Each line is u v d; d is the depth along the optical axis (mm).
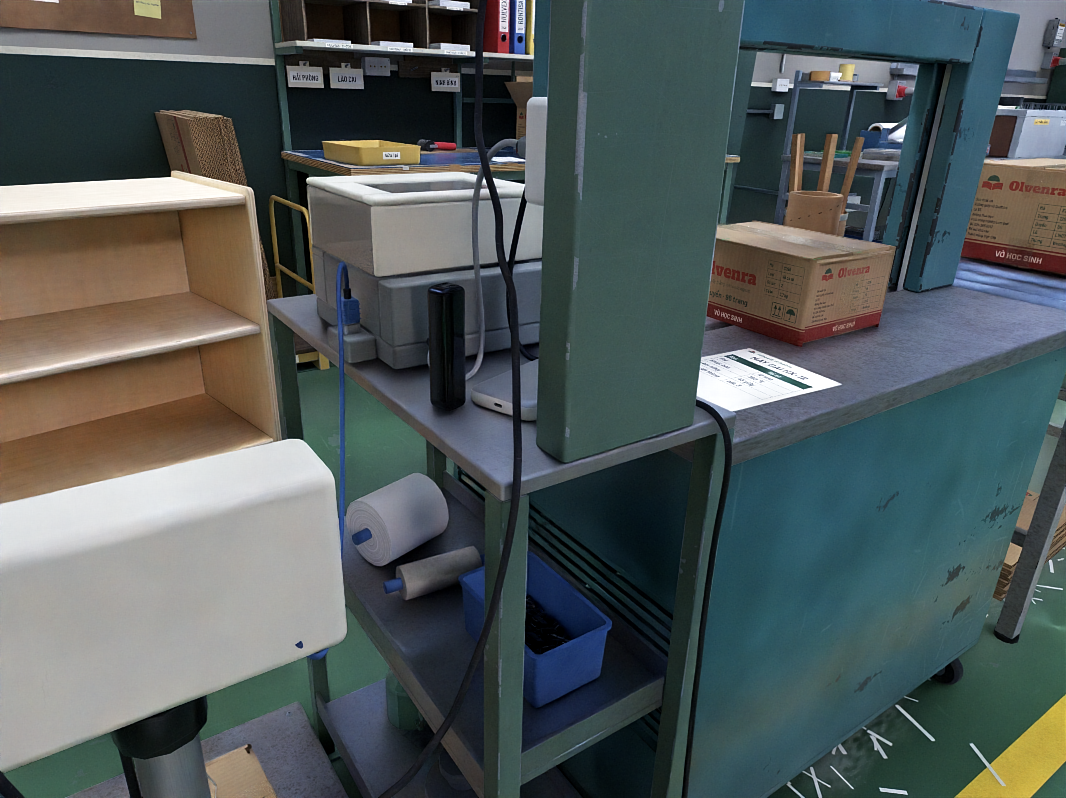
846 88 5182
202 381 1813
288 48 2886
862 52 1004
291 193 3228
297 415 1019
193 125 2409
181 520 393
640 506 852
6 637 361
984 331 1096
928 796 1221
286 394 999
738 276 1066
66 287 1547
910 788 1234
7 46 2578
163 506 394
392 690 1145
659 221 528
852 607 1054
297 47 2829
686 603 730
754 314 1055
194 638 419
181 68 2893
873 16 991
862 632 1104
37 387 1563
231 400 1719
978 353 997
